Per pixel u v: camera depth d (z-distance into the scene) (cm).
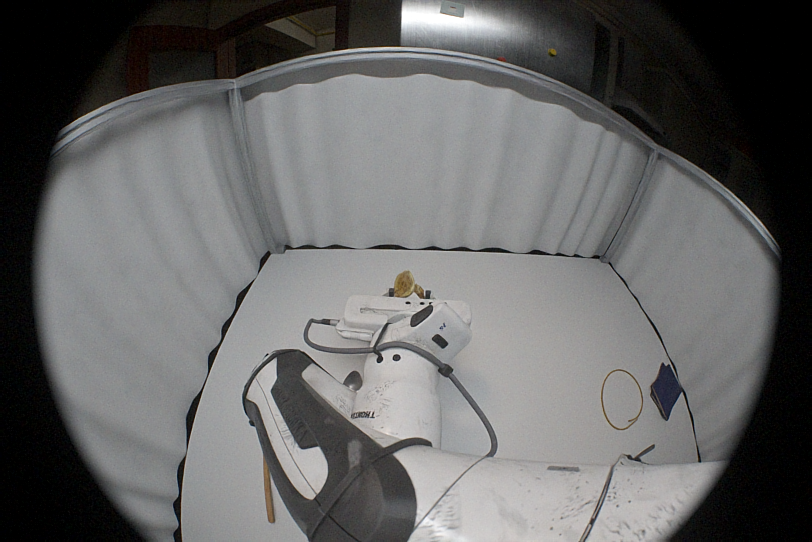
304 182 60.0
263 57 164.6
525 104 44.5
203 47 39.9
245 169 50.8
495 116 47.7
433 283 65.3
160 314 26.5
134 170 16.0
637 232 59.6
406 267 70.2
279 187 60.1
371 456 6.5
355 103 45.1
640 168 49.5
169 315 29.4
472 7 29.8
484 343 50.4
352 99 44.2
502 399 39.6
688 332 31.3
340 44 75.9
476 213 69.6
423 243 76.6
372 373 20.3
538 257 77.7
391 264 71.0
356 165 56.9
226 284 51.6
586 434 30.0
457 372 44.9
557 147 50.7
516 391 40.7
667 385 29.6
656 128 52.5
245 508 17.3
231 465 23.5
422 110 46.9
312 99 43.9
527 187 62.1
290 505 5.0
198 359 35.8
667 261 44.6
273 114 44.7
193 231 36.7
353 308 32.5
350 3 56.5
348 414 19.2
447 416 37.5
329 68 37.9
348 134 50.7
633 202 57.5
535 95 42.0
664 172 39.0
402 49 33.1
